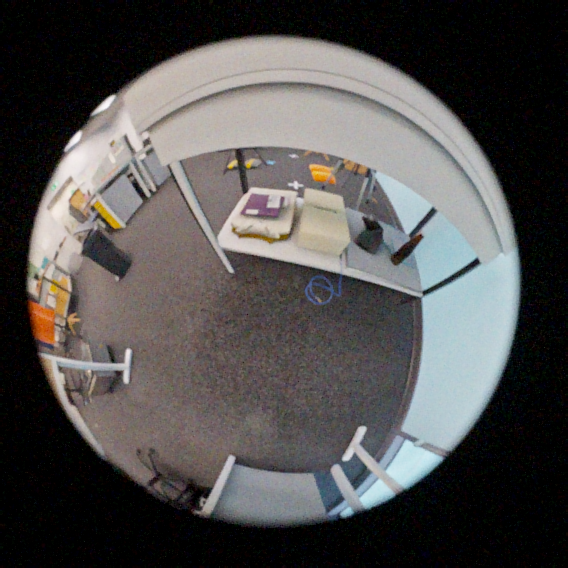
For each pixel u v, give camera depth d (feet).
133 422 0.916
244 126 0.438
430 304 1.511
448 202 0.310
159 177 4.249
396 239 1.871
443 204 0.354
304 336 2.003
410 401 1.040
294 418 1.463
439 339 1.072
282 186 3.538
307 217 1.606
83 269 2.869
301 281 2.354
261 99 0.272
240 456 1.062
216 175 4.130
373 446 0.898
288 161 4.487
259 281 2.365
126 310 2.119
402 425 0.811
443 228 1.172
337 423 1.349
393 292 2.224
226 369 1.805
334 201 1.771
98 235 1.341
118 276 2.277
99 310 2.049
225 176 4.013
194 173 4.533
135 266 2.598
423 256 1.838
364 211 3.168
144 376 1.581
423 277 1.813
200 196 3.537
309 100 0.248
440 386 0.611
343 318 2.086
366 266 1.645
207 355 1.882
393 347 1.802
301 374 1.772
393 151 0.325
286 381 1.735
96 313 1.996
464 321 0.623
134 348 1.793
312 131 0.418
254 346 1.956
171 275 2.450
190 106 0.247
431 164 0.223
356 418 1.338
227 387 1.685
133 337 1.888
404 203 2.369
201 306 2.200
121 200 2.804
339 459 0.904
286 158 4.665
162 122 0.285
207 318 2.121
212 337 2.001
